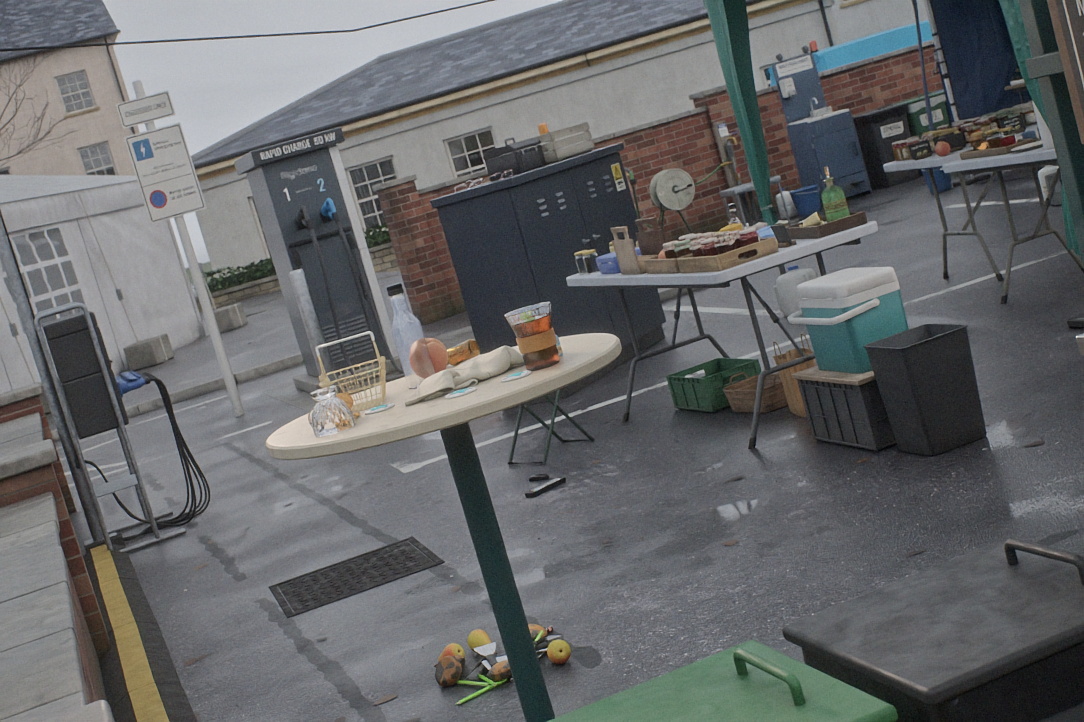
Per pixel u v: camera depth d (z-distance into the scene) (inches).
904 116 647.95
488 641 189.60
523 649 119.47
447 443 117.91
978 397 221.58
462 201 358.29
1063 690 75.58
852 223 253.99
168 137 497.39
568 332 362.17
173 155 497.98
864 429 232.95
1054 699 75.46
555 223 366.67
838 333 235.65
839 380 234.18
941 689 73.30
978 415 221.73
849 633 83.17
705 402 295.39
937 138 353.83
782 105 648.52
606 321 379.31
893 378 222.36
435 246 635.98
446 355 124.14
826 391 240.81
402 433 105.22
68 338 320.24
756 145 385.37
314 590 245.93
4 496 235.97
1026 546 84.45
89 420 321.85
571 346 119.99
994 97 575.85
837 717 73.03
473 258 360.41
